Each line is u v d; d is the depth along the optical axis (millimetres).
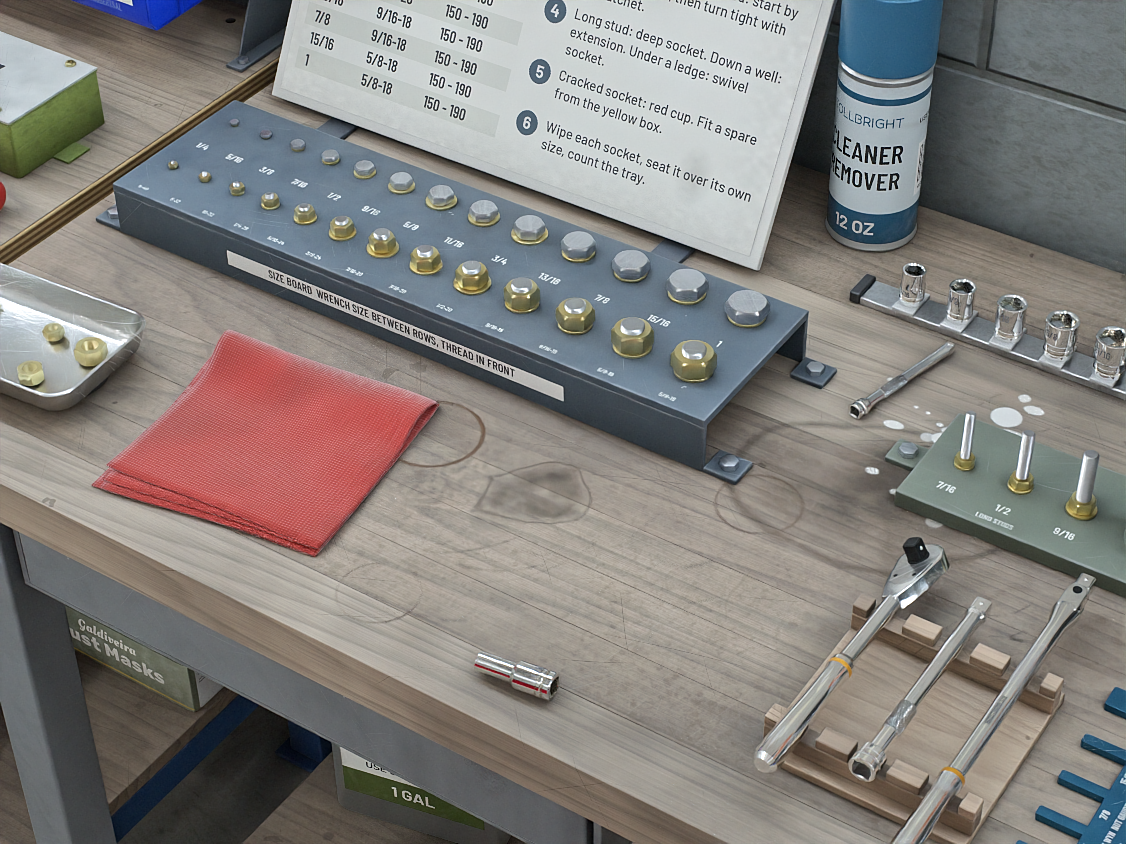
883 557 1313
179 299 1519
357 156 1581
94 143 1675
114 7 1708
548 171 1596
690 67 1530
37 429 1412
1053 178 1535
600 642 1260
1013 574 1301
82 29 1810
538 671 1219
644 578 1301
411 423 1395
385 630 1269
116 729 2122
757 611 1279
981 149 1556
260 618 1286
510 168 1611
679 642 1260
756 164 1514
